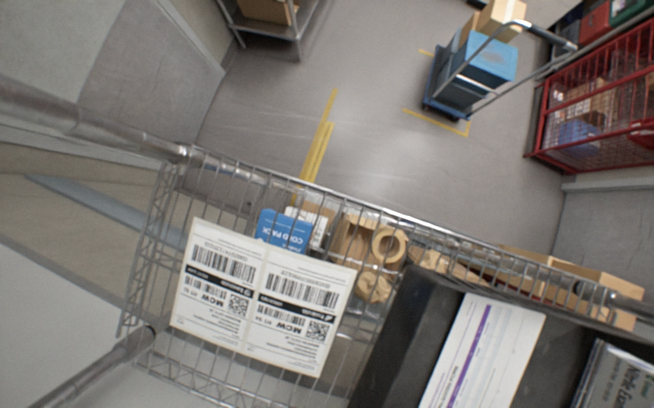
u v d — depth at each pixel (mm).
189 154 213
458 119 1459
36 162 638
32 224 386
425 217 1523
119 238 499
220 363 276
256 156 1552
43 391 156
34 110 83
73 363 190
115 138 130
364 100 1566
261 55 1591
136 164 1086
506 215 1519
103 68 749
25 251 306
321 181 1540
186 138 1441
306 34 1598
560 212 1515
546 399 187
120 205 687
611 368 215
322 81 1576
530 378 189
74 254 361
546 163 1536
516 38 1591
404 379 191
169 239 594
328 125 1558
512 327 189
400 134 1552
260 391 254
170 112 1205
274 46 1595
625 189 1101
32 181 594
